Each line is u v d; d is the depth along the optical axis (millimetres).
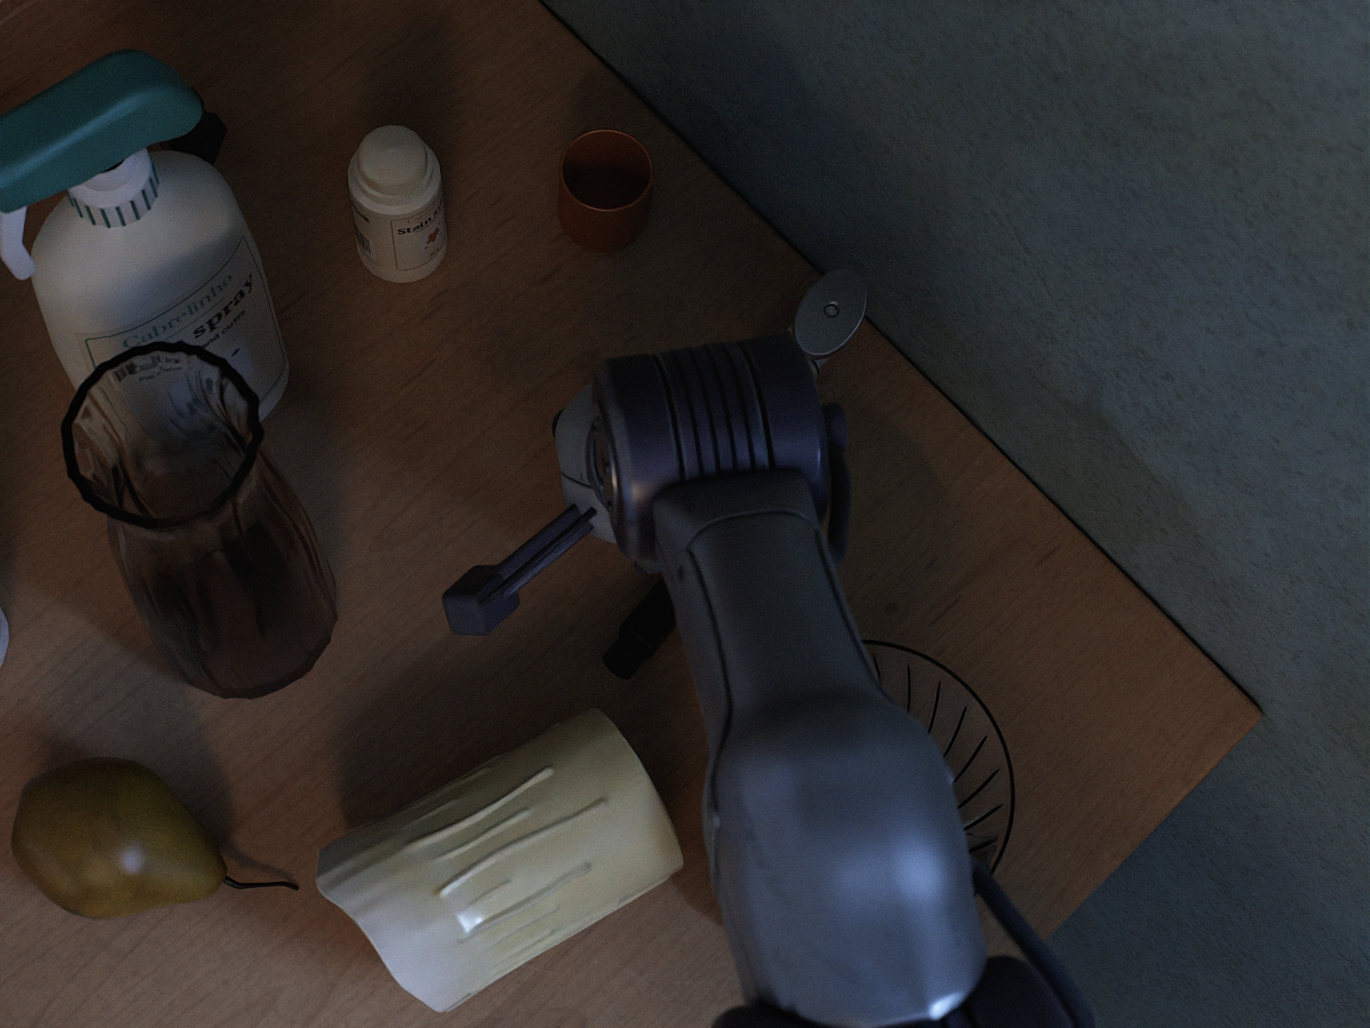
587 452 702
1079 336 789
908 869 472
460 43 954
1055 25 664
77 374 765
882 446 901
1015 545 890
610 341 907
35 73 930
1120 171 691
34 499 859
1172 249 698
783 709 499
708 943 819
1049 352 816
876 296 906
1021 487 899
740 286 922
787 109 852
